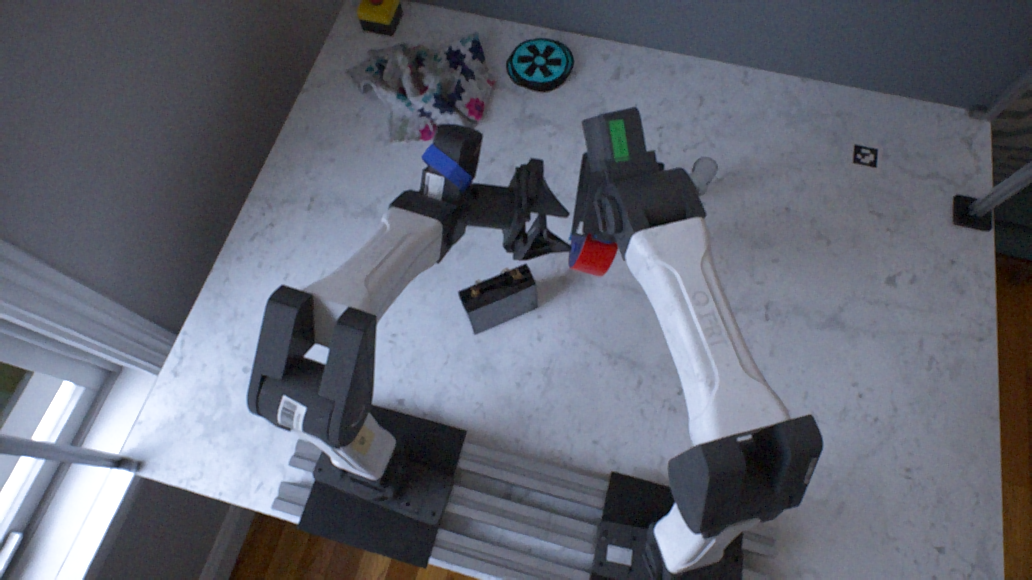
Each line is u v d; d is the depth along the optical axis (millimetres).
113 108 925
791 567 851
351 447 600
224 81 1159
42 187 842
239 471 914
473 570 857
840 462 903
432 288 1022
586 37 1224
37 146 820
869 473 897
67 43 825
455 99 1113
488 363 971
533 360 971
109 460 887
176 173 1094
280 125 1385
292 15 1324
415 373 967
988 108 1117
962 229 1046
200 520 1474
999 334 1889
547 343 982
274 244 1059
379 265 559
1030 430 1777
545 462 911
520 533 838
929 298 999
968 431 917
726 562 804
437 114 1105
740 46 1148
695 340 461
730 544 821
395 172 1111
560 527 845
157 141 1030
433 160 679
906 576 844
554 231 1059
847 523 871
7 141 778
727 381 446
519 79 1161
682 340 469
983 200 1019
